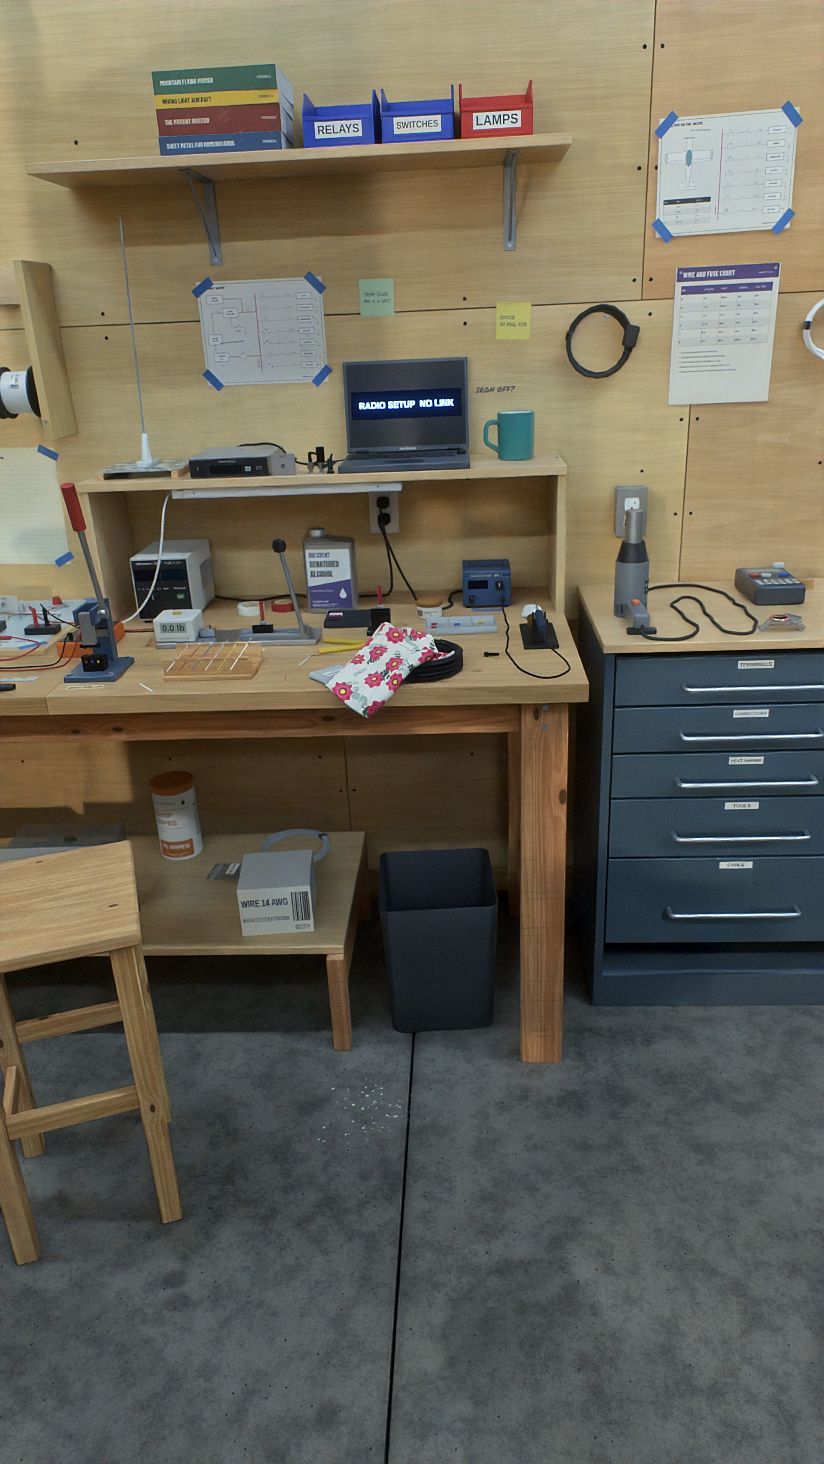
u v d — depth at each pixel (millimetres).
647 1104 2007
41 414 2131
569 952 2496
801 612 2081
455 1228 1753
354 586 2207
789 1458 1384
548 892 1960
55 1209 1831
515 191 2054
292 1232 1761
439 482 2297
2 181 2090
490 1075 2103
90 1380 1529
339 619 2119
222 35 1970
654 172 2033
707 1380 1488
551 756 1842
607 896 2176
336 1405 1477
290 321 2172
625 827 2105
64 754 2623
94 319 2190
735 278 2096
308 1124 1996
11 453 2314
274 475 2077
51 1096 2103
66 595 2447
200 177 1992
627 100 1982
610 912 2191
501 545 2349
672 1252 1691
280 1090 2089
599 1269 1667
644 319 2140
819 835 2092
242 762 2609
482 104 1978
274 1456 1415
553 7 1927
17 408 2152
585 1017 2263
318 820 2668
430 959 2151
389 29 1953
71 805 2684
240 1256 1720
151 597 2179
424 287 2134
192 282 2151
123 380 2238
